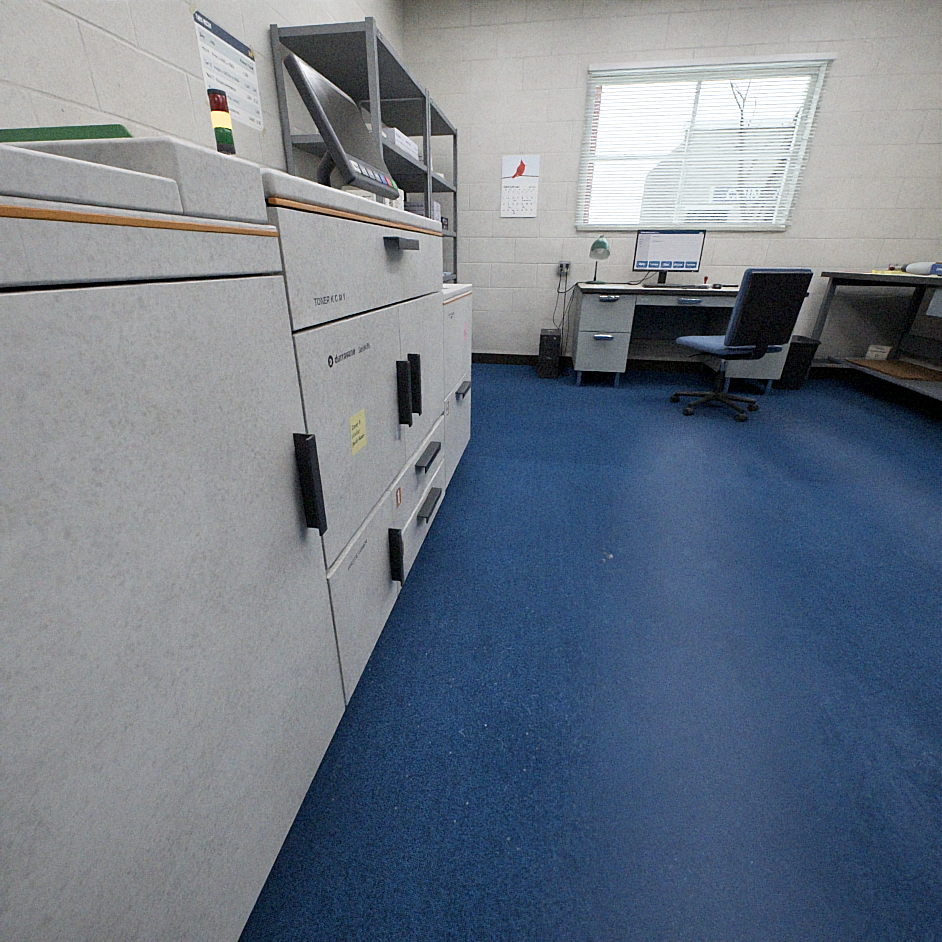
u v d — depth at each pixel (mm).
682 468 2287
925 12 3051
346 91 2642
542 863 790
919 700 1088
